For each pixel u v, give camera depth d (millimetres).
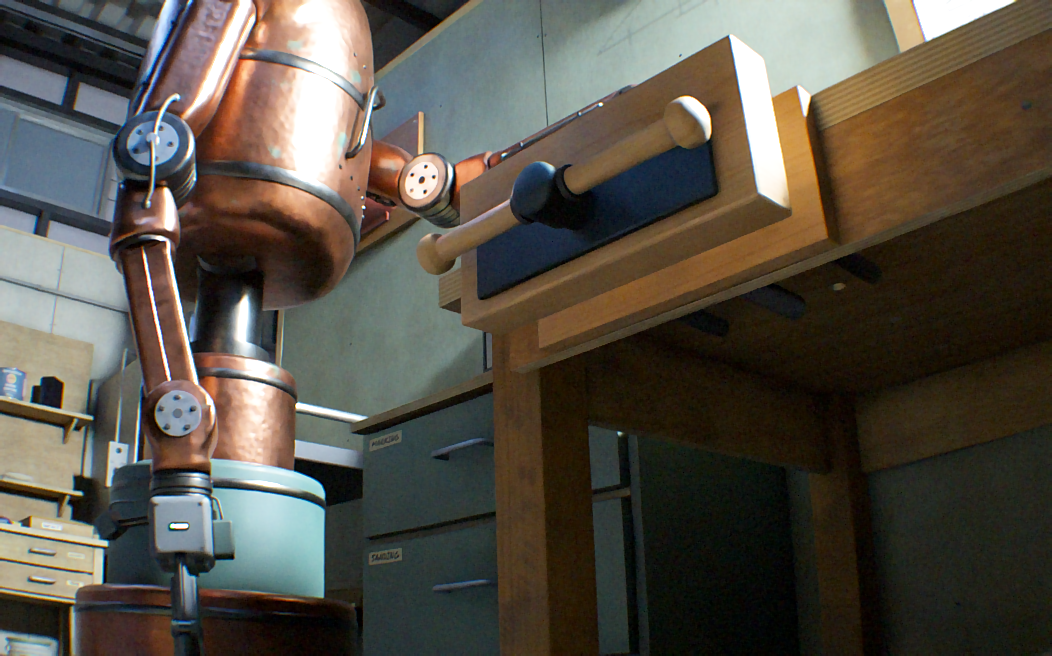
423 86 2708
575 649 864
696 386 1173
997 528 1244
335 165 1270
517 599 889
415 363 2415
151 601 975
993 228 867
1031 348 1215
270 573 1072
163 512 823
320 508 1194
